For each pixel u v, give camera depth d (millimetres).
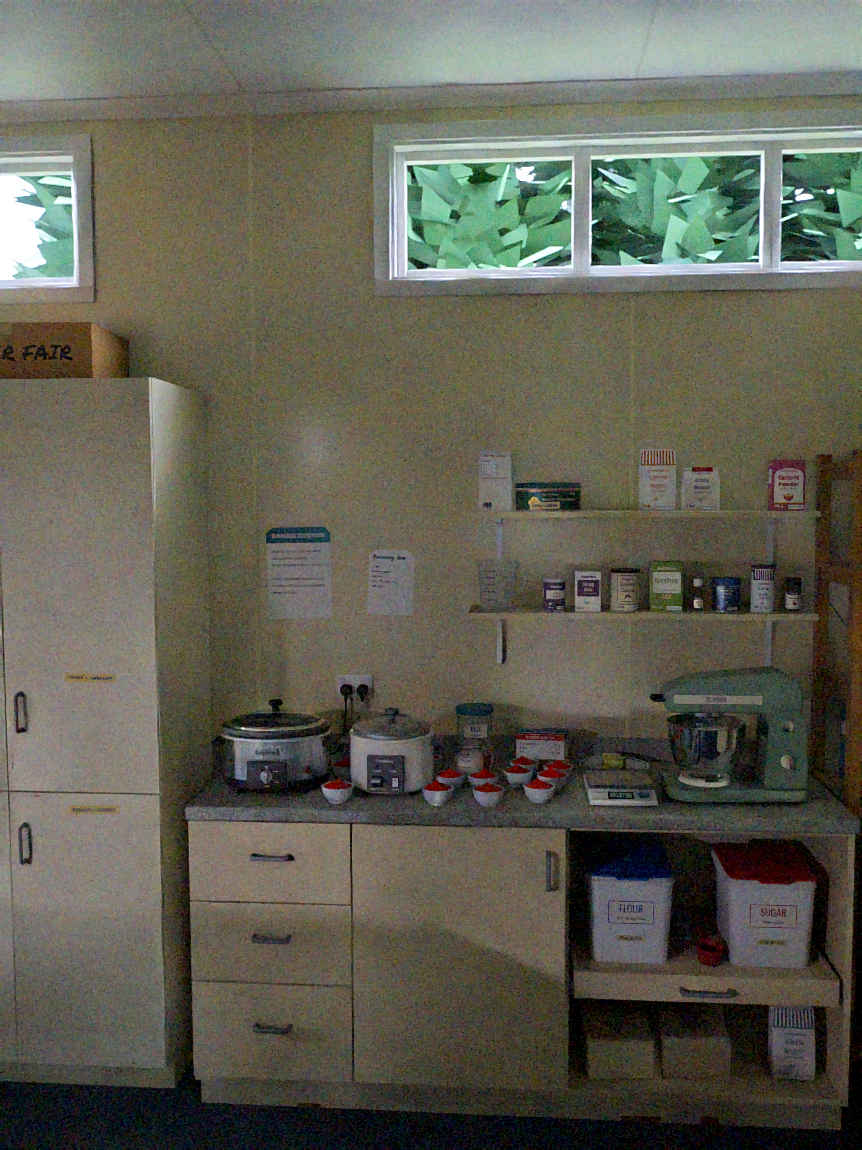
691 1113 2948
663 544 3340
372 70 3123
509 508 3228
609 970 2922
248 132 3346
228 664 3484
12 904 3061
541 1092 2924
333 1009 2933
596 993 2882
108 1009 3057
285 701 3478
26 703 3007
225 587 3466
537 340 3324
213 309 3400
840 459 3277
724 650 3349
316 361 3386
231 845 2921
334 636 3449
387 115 3310
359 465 3400
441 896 2883
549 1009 2882
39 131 3403
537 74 3157
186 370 3422
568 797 2980
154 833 3006
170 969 3093
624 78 3190
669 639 3361
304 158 3341
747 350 3274
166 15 2761
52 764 3015
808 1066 2946
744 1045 3142
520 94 3254
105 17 2771
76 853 3029
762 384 3278
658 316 3288
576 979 2883
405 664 3436
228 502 3443
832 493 3286
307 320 3378
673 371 3297
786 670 3338
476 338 3339
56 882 3041
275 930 2929
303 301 3375
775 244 3298
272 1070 2961
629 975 2870
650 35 2892
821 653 3276
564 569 3372
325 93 3277
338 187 3339
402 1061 2928
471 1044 2908
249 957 2941
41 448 2948
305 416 3402
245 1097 3052
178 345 3418
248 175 3356
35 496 2960
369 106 3302
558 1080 2895
